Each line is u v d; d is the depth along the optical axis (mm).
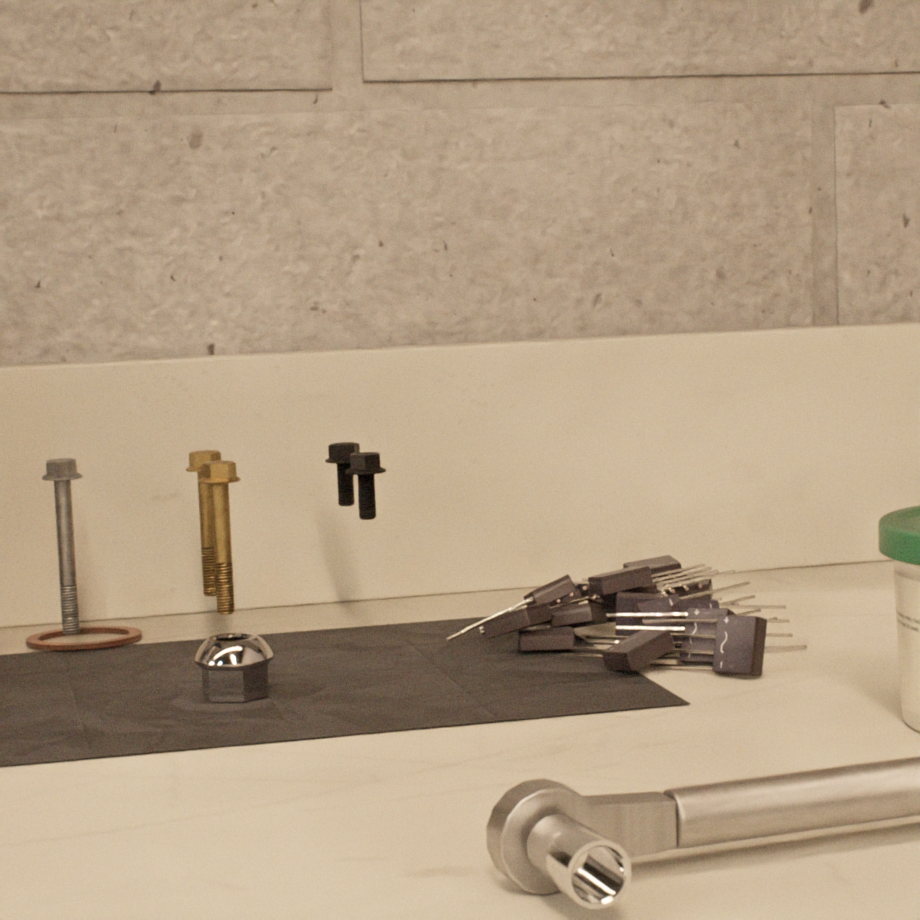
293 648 738
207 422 813
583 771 557
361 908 449
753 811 466
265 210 833
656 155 869
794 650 707
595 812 455
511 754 578
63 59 809
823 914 434
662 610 702
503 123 852
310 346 843
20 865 490
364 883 466
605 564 858
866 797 475
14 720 639
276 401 819
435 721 618
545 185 859
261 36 825
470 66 846
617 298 872
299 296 840
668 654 702
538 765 565
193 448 813
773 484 872
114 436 805
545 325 866
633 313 874
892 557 579
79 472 804
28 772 578
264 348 839
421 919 440
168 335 829
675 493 862
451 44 843
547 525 850
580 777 551
